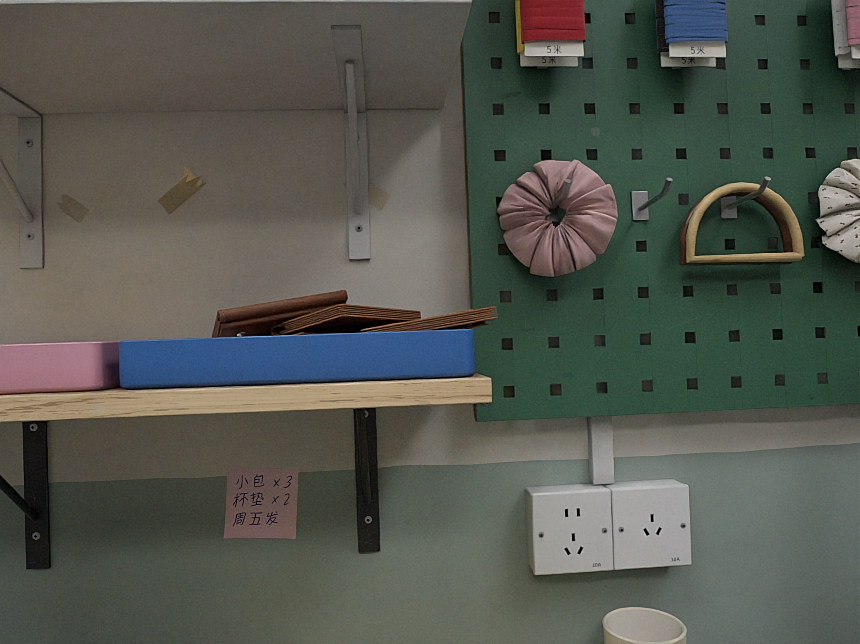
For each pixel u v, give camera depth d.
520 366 0.649
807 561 0.699
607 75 0.665
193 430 0.656
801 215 0.676
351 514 0.665
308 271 0.669
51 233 0.651
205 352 0.435
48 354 0.428
